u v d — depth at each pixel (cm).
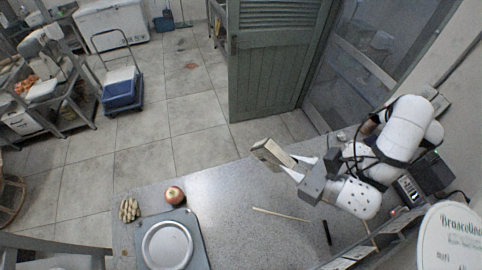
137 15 266.5
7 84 108.4
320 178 40.1
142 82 223.8
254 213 67.5
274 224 65.4
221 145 190.2
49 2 223.1
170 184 71.9
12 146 153.4
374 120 91.7
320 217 67.5
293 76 176.3
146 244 54.8
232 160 180.6
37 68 128.7
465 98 60.8
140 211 64.3
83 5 248.5
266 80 170.1
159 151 180.9
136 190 69.0
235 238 61.7
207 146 188.4
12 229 113.4
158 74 257.5
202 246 57.4
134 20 271.0
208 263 54.5
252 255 58.6
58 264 45.8
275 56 149.7
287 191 73.4
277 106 207.7
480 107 55.3
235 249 59.5
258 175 77.0
